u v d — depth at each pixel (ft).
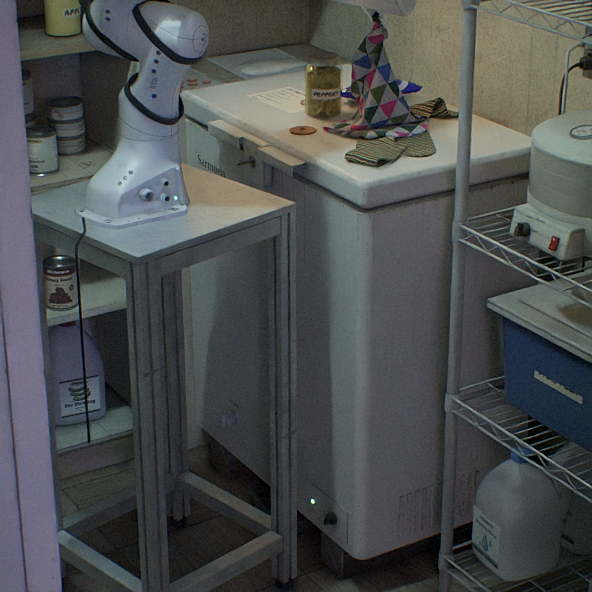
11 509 3.798
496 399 10.536
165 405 10.942
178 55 8.794
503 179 9.950
